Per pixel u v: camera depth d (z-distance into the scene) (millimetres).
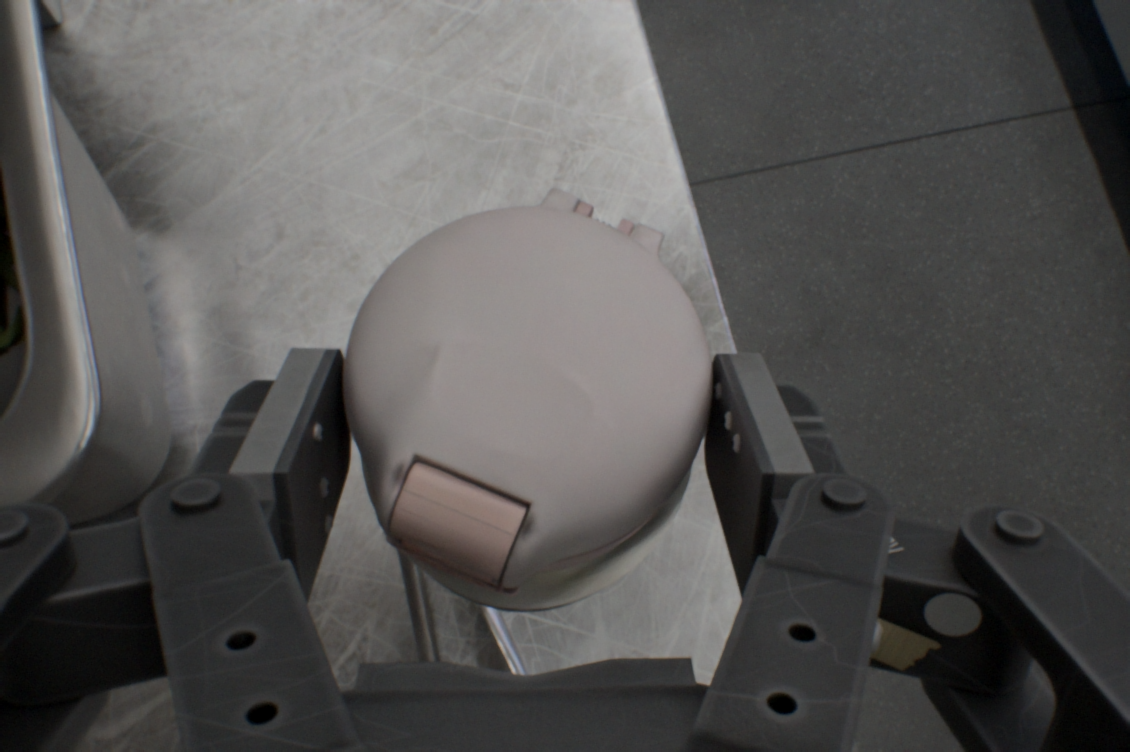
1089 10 1449
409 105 393
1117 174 1387
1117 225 1367
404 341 137
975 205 1355
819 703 81
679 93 1357
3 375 353
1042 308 1327
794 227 1325
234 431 133
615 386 137
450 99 395
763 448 127
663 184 394
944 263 1331
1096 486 1274
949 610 111
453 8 405
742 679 83
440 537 134
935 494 1253
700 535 362
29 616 98
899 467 1258
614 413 136
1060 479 1272
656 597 355
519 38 404
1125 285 1346
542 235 145
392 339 138
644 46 409
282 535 122
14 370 354
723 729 78
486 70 399
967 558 111
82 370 208
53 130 221
